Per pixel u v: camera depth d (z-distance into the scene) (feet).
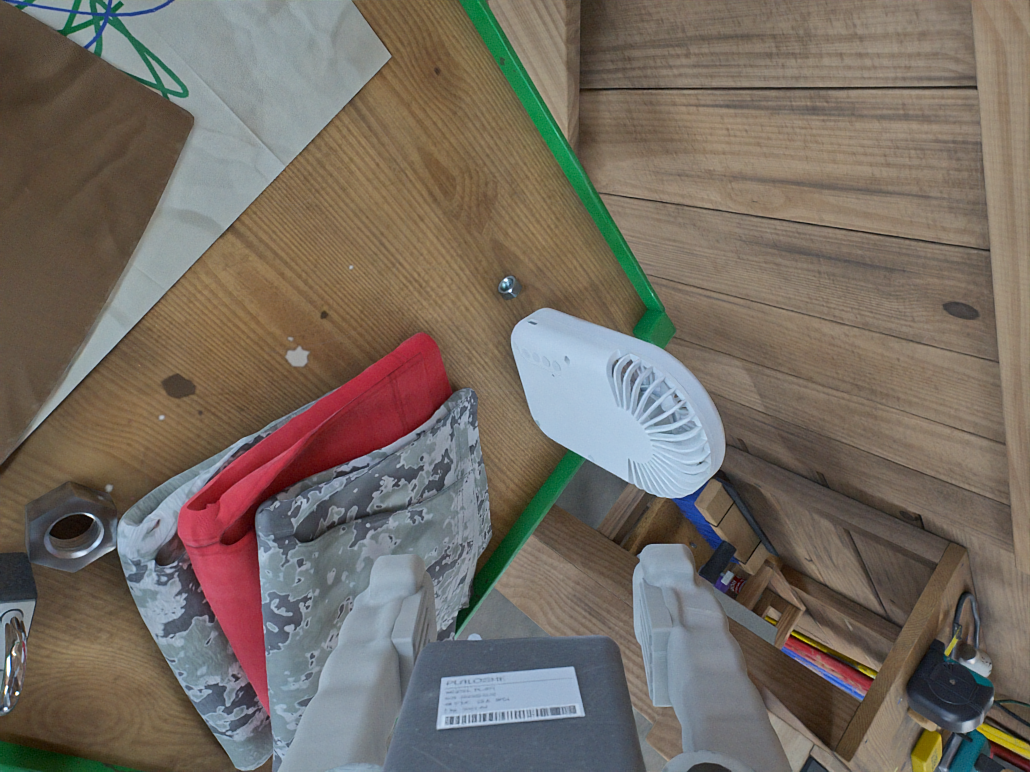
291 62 0.984
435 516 1.245
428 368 1.235
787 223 1.770
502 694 0.307
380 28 1.054
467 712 0.295
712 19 1.391
